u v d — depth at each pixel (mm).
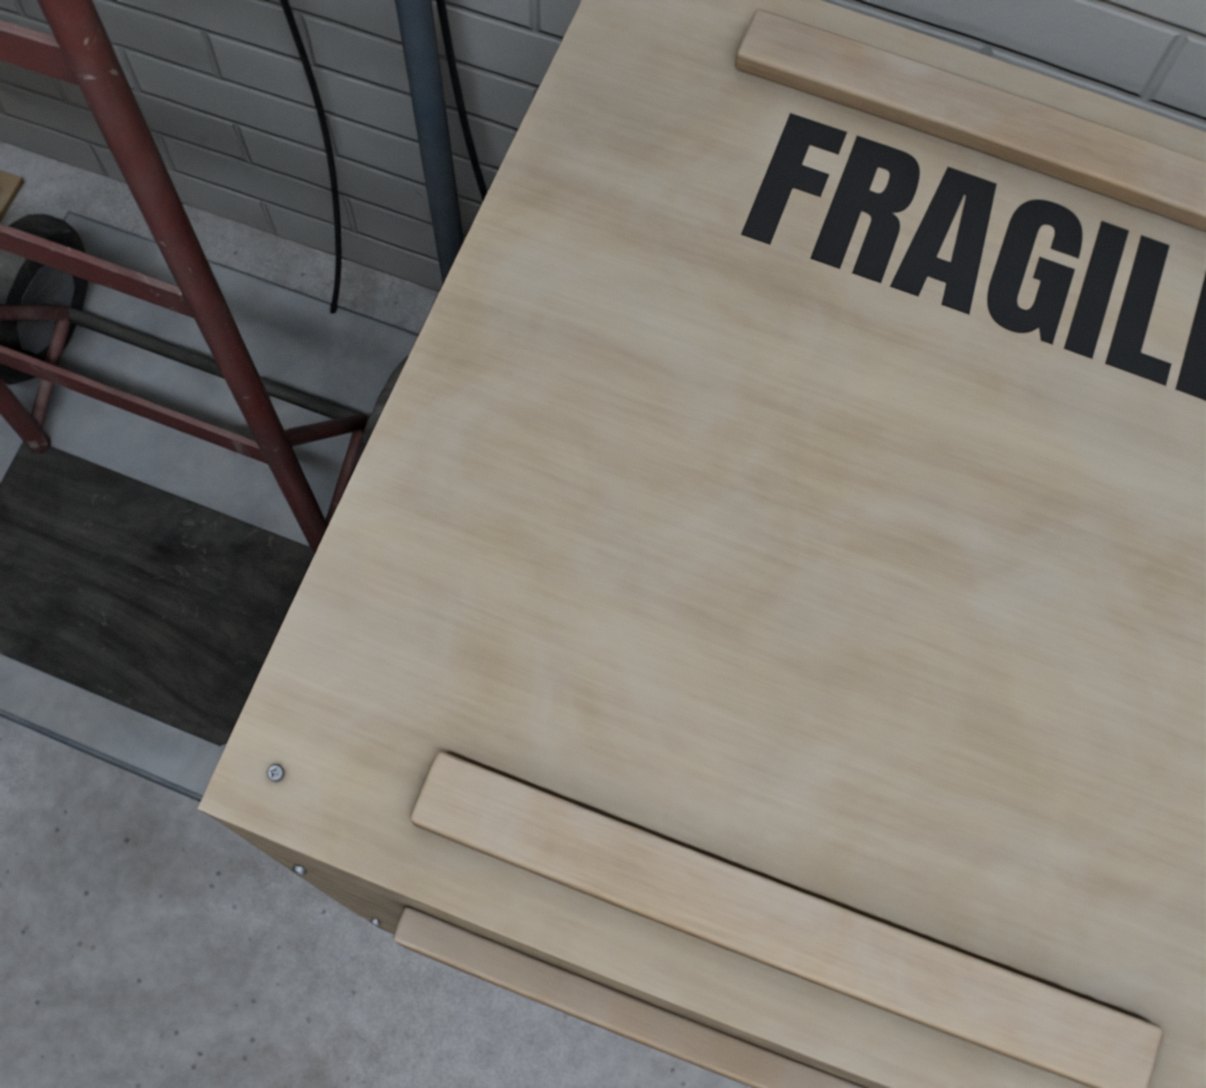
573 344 892
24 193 1742
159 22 1386
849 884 790
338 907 1478
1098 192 927
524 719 818
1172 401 883
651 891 771
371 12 1249
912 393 883
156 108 1546
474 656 829
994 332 897
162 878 1486
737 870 775
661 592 842
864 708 821
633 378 885
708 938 765
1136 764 812
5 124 1717
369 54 1309
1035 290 906
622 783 807
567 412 877
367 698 821
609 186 927
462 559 848
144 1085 1420
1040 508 860
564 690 824
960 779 809
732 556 849
